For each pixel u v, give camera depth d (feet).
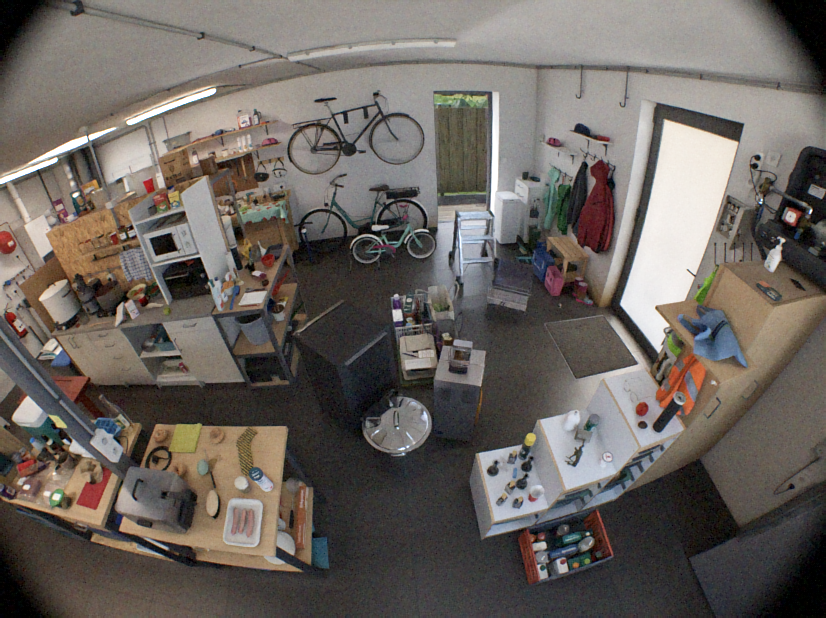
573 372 9.104
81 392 6.035
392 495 6.724
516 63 11.830
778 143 3.359
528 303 11.819
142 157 12.135
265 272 8.838
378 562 5.470
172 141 12.168
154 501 3.121
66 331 7.318
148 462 4.175
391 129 13.571
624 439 4.316
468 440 7.622
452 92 13.490
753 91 3.501
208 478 4.108
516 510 4.971
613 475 4.530
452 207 19.462
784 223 3.502
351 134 12.566
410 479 7.027
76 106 3.448
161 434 4.569
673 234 7.560
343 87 12.145
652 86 6.148
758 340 2.911
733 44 2.260
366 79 12.033
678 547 4.547
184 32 2.304
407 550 5.668
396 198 14.215
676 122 6.274
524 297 11.211
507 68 11.990
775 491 3.687
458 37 5.849
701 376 3.737
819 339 3.122
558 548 5.004
